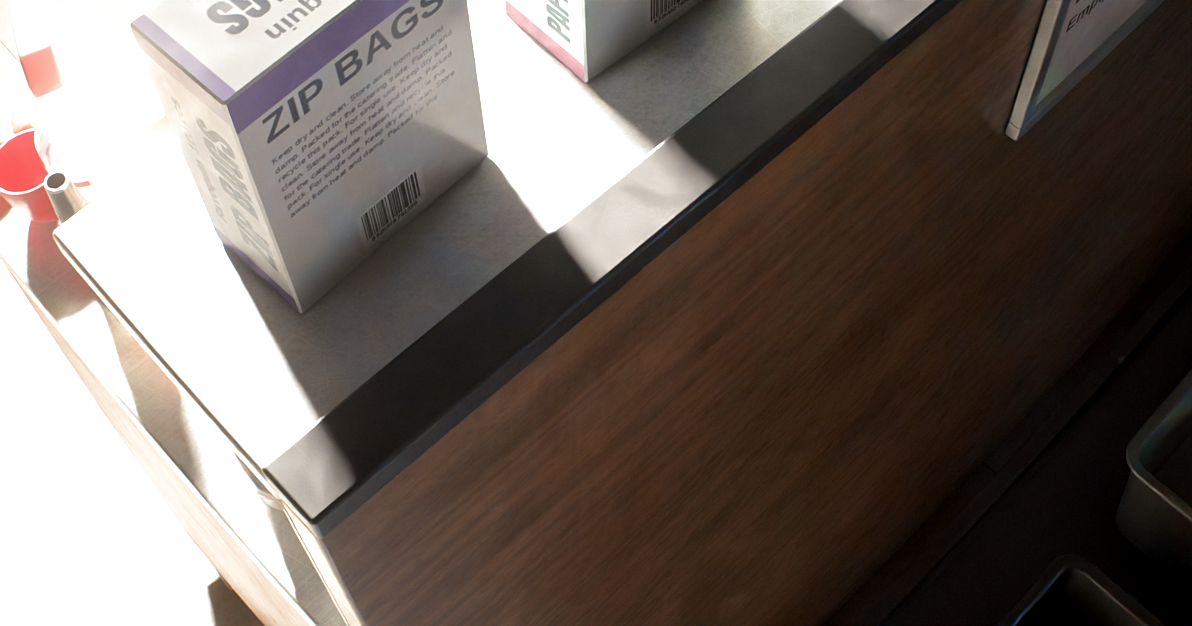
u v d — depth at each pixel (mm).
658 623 1257
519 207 745
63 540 2046
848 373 1180
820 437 1250
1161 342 1217
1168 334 1221
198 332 711
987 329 1492
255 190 625
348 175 673
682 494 1053
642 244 715
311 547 705
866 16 788
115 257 734
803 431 1193
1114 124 1338
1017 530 1133
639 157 760
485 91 784
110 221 746
